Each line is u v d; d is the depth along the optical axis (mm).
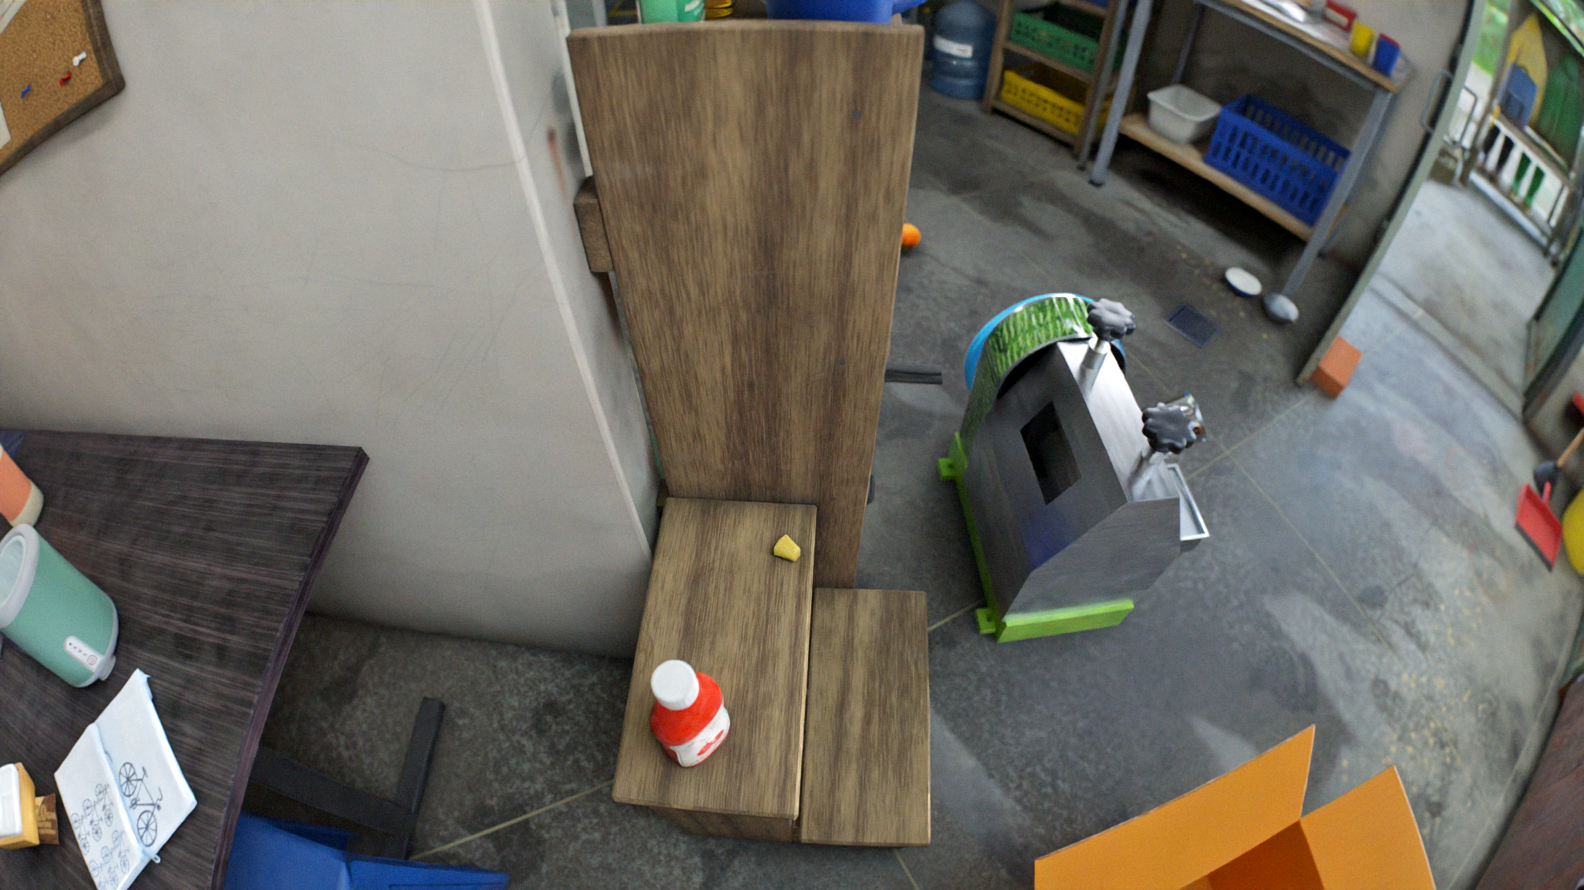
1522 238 2528
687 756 666
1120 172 2368
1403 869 599
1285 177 1763
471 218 504
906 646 1038
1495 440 1565
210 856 408
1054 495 1294
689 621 814
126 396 723
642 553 926
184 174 450
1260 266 2035
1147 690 1207
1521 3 1703
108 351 645
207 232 505
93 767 419
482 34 381
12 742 415
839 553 1020
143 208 473
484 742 1171
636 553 927
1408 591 1283
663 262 616
